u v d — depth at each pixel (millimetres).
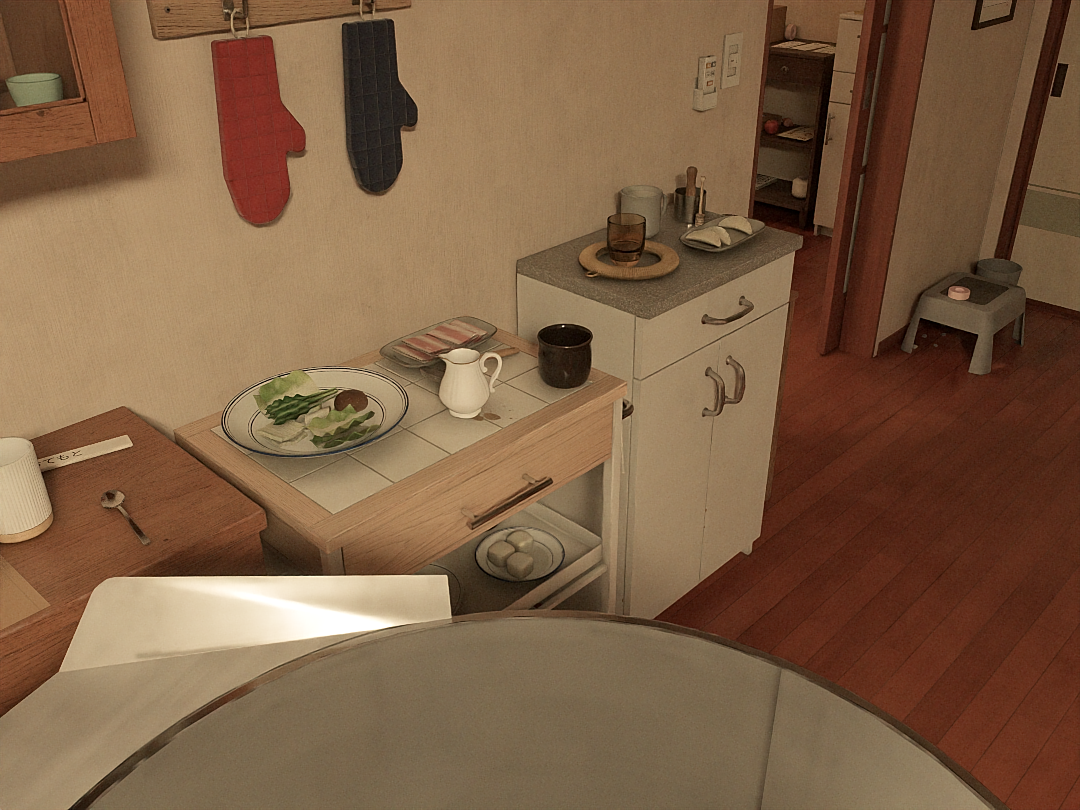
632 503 2002
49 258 1343
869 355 3489
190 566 1187
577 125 2005
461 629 808
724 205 2493
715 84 2294
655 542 2112
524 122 1896
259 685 748
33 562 1141
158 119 1386
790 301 2427
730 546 2386
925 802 699
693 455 2103
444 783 890
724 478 2242
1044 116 3618
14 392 1370
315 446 1456
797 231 4692
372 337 1804
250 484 1388
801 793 798
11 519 1153
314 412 1507
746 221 2088
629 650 815
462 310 1947
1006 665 2171
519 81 1851
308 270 1653
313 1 1473
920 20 2959
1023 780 1902
